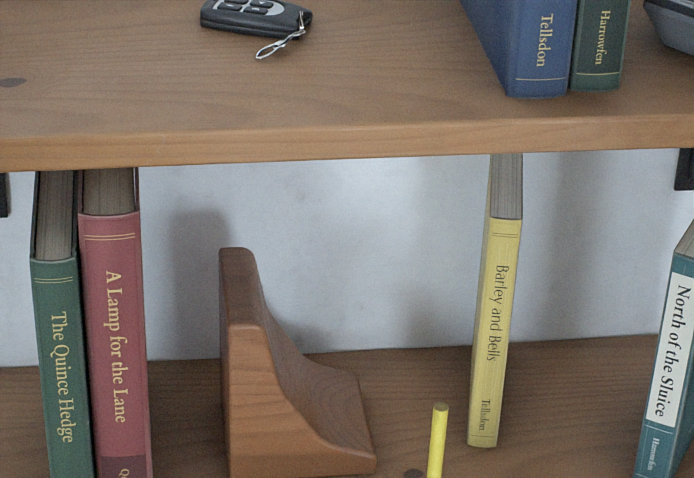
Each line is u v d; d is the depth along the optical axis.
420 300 1.105
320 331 1.108
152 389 1.071
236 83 0.830
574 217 1.084
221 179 1.031
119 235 0.836
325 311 1.099
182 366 1.095
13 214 1.024
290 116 0.799
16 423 1.034
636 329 1.145
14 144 0.773
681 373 0.944
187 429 1.036
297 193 1.044
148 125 0.787
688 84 0.848
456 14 0.917
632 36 0.899
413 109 0.810
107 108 0.801
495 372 0.994
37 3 0.914
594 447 1.032
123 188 0.860
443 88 0.832
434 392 1.079
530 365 1.109
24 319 1.070
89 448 0.908
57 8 0.908
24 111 0.796
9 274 1.049
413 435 1.038
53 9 0.907
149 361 1.099
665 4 0.864
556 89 0.824
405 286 1.096
